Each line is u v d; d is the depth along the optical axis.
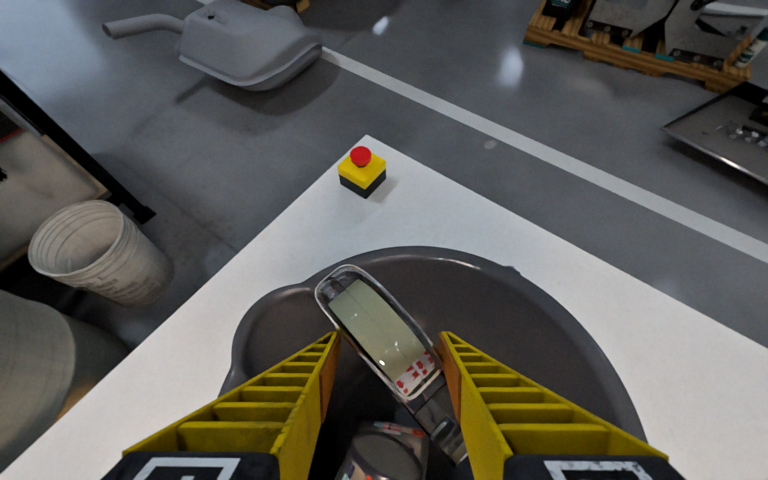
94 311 1.440
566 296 0.578
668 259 1.492
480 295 0.369
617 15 2.027
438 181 0.705
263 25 1.823
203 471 0.067
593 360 0.296
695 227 1.567
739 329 1.338
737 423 0.481
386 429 0.425
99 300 1.464
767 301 1.390
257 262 0.624
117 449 0.484
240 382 0.296
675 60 1.998
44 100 2.125
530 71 2.147
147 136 1.946
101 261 1.156
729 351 0.528
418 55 2.257
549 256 0.615
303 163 1.817
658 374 0.514
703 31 1.835
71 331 1.084
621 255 1.507
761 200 1.631
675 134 1.707
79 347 1.087
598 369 0.293
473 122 1.937
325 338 0.148
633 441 0.075
